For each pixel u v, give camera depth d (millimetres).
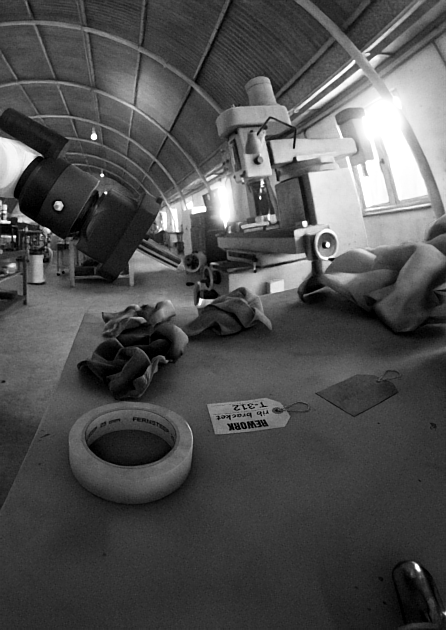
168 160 8179
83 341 415
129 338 361
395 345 169
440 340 133
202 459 126
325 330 277
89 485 110
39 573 51
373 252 442
